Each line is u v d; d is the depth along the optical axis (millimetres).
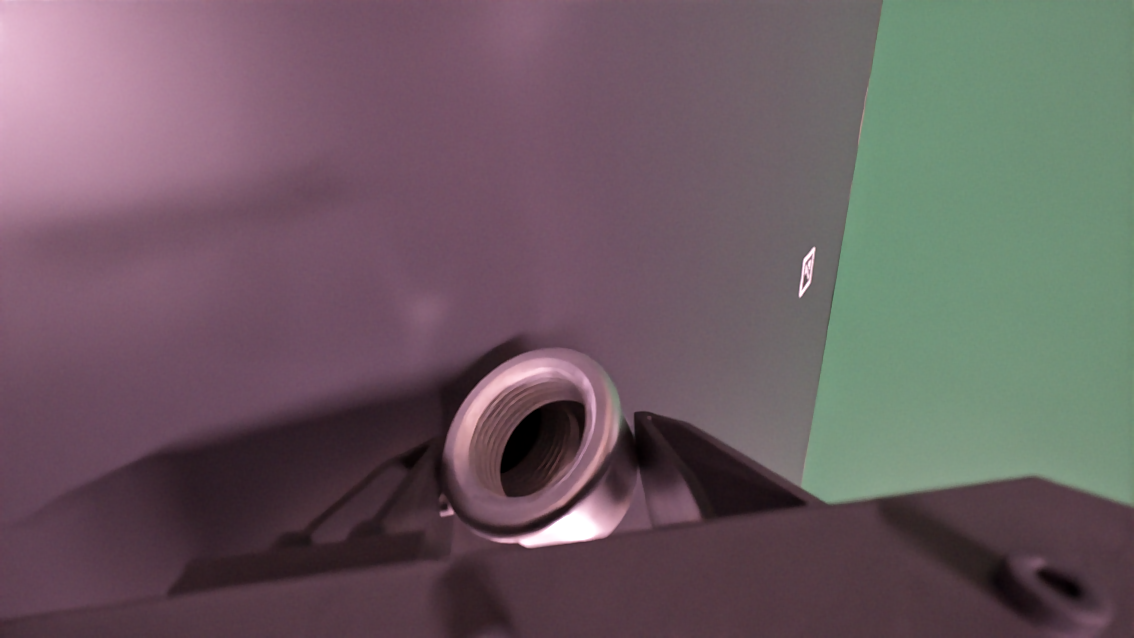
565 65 123
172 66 62
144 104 61
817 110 356
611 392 82
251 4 68
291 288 80
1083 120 416
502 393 100
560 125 127
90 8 56
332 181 82
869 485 761
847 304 651
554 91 122
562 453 136
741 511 81
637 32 146
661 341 212
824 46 333
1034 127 440
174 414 71
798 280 437
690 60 178
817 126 367
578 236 144
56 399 60
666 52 163
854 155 548
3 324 55
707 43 186
